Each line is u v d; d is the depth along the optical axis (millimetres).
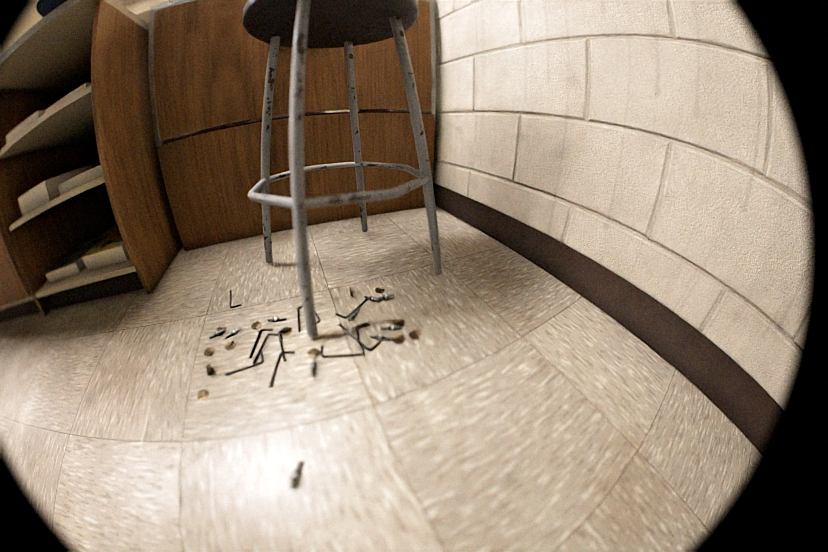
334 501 191
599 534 89
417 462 237
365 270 637
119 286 496
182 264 671
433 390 334
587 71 338
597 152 388
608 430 210
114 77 304
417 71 782
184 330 420
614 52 258
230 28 491
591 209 438
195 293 538
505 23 471
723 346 141
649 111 245
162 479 157
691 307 223
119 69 314
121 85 344
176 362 344
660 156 254
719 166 141
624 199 354
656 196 283
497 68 568
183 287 559
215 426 256
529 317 455
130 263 484
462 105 762
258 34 346
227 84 580
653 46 174
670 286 272
